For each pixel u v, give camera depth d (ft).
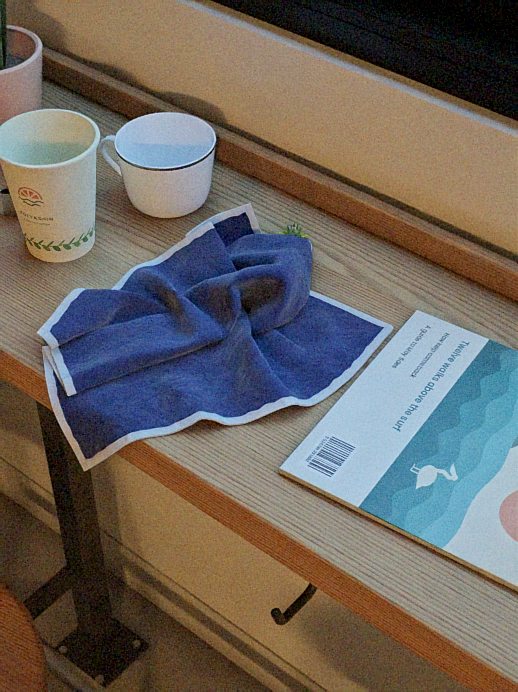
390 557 2.658
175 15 3.744
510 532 2.682
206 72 3.793
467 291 3.330
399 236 3.455
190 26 3.726
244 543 5.310
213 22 3.649
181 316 3.185
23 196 3.266
